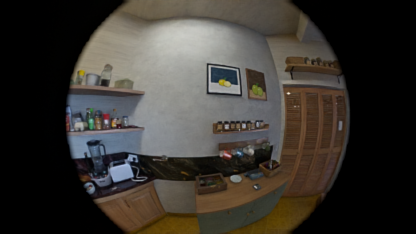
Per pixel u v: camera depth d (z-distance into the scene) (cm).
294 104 89.5
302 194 58.3
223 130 81.9
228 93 81.9
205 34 78.5
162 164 72.1
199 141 79.8
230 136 84.6
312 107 70.3
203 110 79.9
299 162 78.4
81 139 22.8
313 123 69.7
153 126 72.5
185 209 77.6
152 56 69.7
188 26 74.6
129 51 60.5
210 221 41.8
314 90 65.4
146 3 31.0
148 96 71.0
